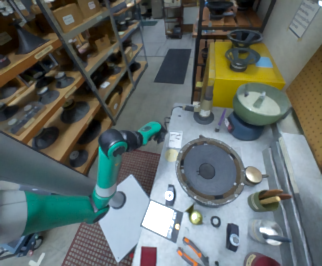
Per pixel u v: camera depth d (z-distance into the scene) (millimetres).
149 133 487
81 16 1390
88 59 1628
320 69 529
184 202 624
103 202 494
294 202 456
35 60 950
